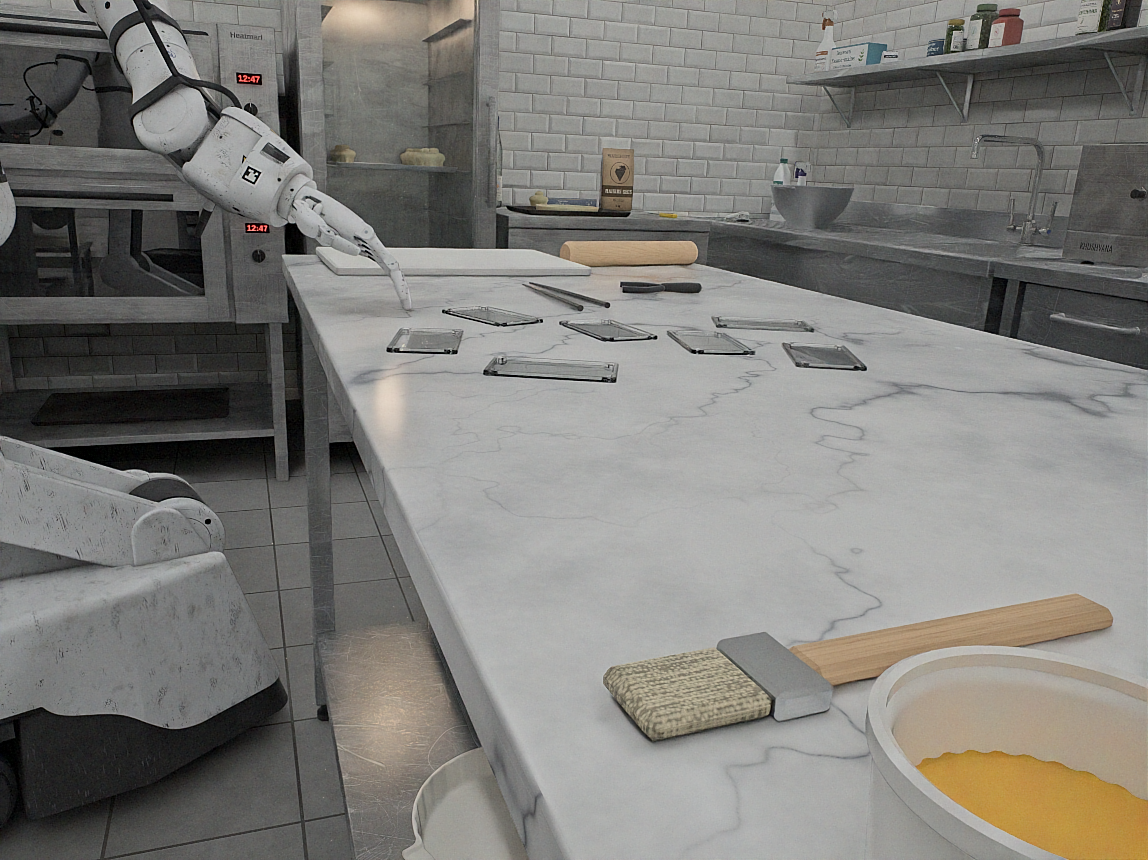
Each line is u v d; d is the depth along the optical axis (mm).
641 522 453
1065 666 241
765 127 4166
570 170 3924
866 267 2923
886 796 205
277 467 3121
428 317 1022
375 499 3009
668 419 644
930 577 405
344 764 1373
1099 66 2868
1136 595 396
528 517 453
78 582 1516
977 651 244
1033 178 3123
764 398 718
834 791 261
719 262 3814
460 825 1247
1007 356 940
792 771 269
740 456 567
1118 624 369
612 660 325
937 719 242
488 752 309
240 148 1012
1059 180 3026
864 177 3954
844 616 365
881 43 3808
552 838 244
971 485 531
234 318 2923
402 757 1394
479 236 3071
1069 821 223
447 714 1507
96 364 3528
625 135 3961
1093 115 2896
